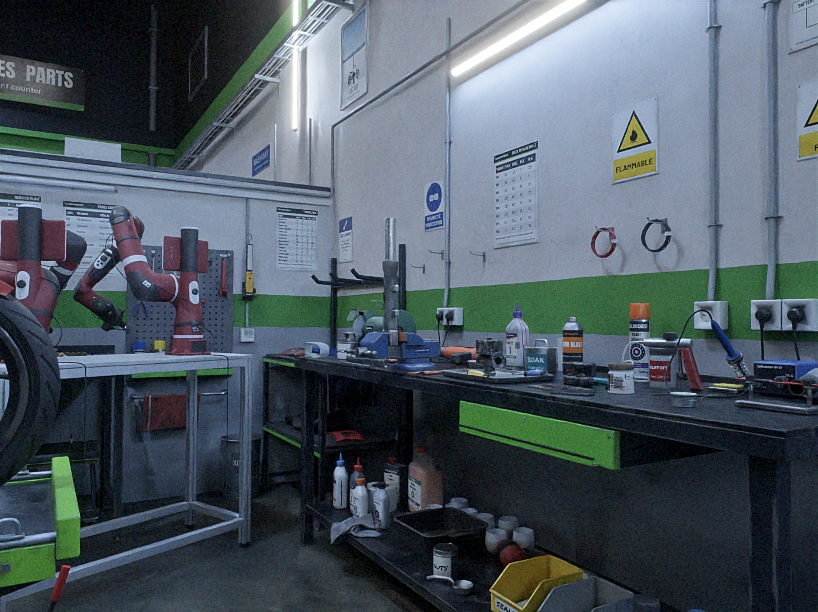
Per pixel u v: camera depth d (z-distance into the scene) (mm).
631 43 2192
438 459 3209
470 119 3013
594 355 2317
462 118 3071
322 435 3254
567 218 2446
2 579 1293
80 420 3591
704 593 1921
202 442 3929
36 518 1520
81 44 9272
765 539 1105
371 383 3351
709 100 1909
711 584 1901
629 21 2201
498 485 2788
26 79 8912
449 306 3143
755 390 1570
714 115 1902
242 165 6450
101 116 9390
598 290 2305
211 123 6791
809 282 1672
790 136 1721
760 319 1713
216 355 2919
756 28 1807
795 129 1709
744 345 1824
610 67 2272
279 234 4197
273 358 3921
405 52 3567
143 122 9683
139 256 2922
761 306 1737
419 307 3392
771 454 1073
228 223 4032
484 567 2254
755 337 1796
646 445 1419
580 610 1837
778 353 1739
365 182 3984
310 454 3040
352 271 3554
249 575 2666
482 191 2922
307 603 2406
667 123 2061
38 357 1576
